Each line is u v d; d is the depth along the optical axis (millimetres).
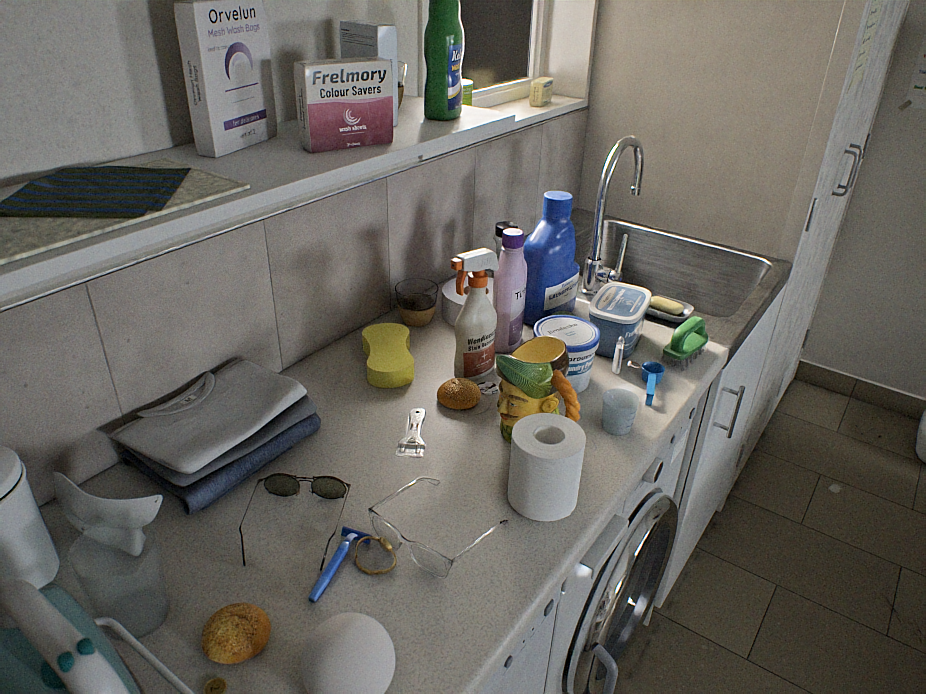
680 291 1966
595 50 1867
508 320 1297
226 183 800
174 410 1019
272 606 820
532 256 1360
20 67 762
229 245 1072
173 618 799
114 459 1021
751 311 1528
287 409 1052
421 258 1508
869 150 2451
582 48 1844
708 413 1476
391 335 1317
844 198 2399
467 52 1669
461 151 1504
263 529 926
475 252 1153
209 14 834
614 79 1869
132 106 884
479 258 1146
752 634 1839
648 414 1181
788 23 1572
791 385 2910
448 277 1622
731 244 1864
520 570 880
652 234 1954
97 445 990
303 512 956
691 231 1916
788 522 2208
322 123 922
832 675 1735
